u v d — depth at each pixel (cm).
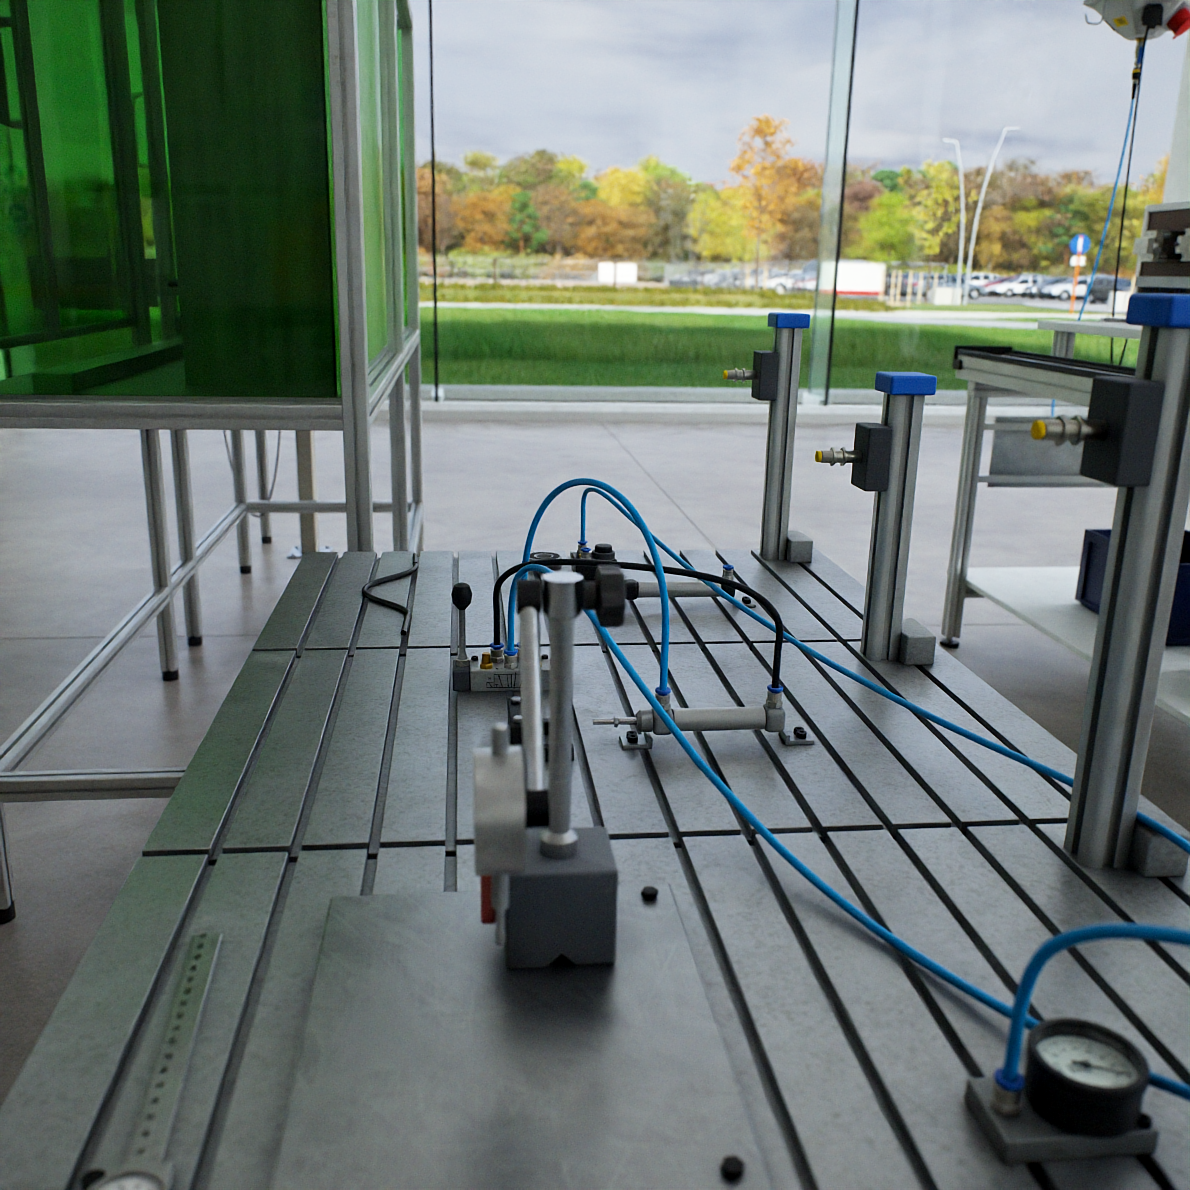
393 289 286.1
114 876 210.8
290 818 76.5
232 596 389.5
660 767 85.7
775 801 80.6
